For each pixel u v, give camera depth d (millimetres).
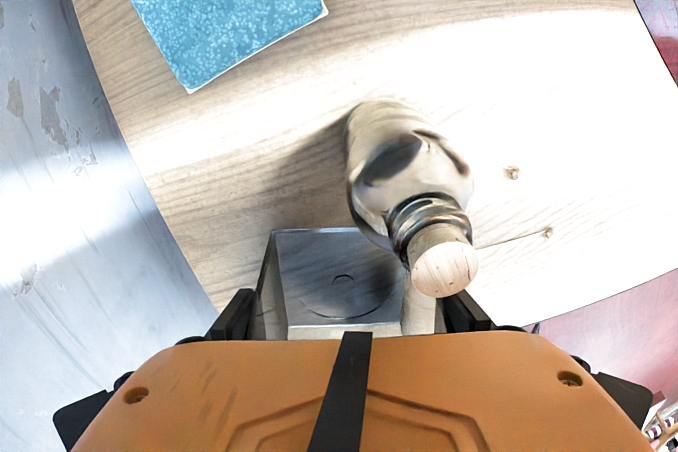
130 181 196
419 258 70
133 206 194
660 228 194
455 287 74
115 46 131
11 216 105
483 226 187
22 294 104
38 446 84
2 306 92
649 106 150
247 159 163
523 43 138
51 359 109
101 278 154
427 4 130
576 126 158
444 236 71
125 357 155
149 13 113
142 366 64
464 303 117
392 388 56
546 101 151
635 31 130
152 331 184
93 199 160
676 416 2558
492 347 67
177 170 164
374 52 140
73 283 134
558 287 214
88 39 127
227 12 116
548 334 1364
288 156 163
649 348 1559
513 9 130
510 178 168
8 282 98
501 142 162
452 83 148
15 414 81
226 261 192
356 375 57
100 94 176
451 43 139
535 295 216
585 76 144
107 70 136
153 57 136
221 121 153
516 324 230
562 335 1379
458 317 116
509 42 138
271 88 147
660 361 1679
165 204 173
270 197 173
